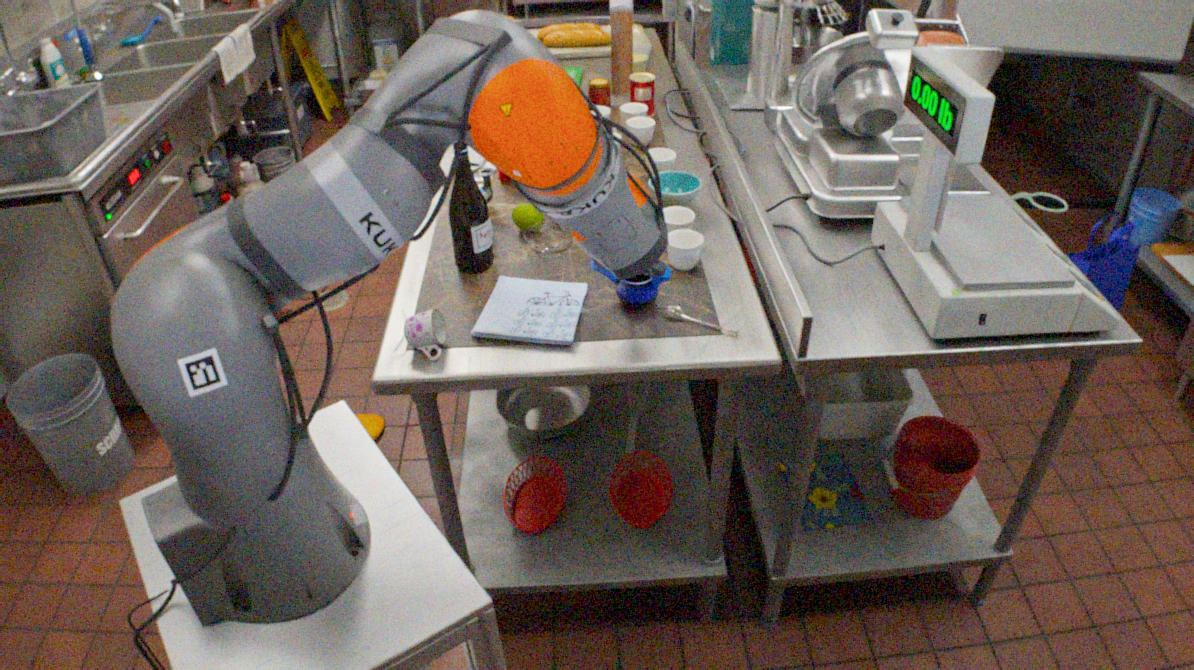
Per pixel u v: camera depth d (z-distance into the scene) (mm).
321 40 4867
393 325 1487
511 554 1869
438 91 812
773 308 1531
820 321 1470
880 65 1673
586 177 920
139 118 2375
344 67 4334
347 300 3187
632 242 1126
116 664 1872
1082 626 1912
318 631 928
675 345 1421
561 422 2226
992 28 2850
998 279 1355
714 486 1678
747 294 1544
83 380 2387
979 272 1374
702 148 2073
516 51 793
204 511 863
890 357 1393
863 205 1711
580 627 1991
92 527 2239
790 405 2309
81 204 2088
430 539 1043
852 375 2404
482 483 2051
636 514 1959
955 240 1463
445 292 1568
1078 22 2826
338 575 967
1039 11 2804
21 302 2310
